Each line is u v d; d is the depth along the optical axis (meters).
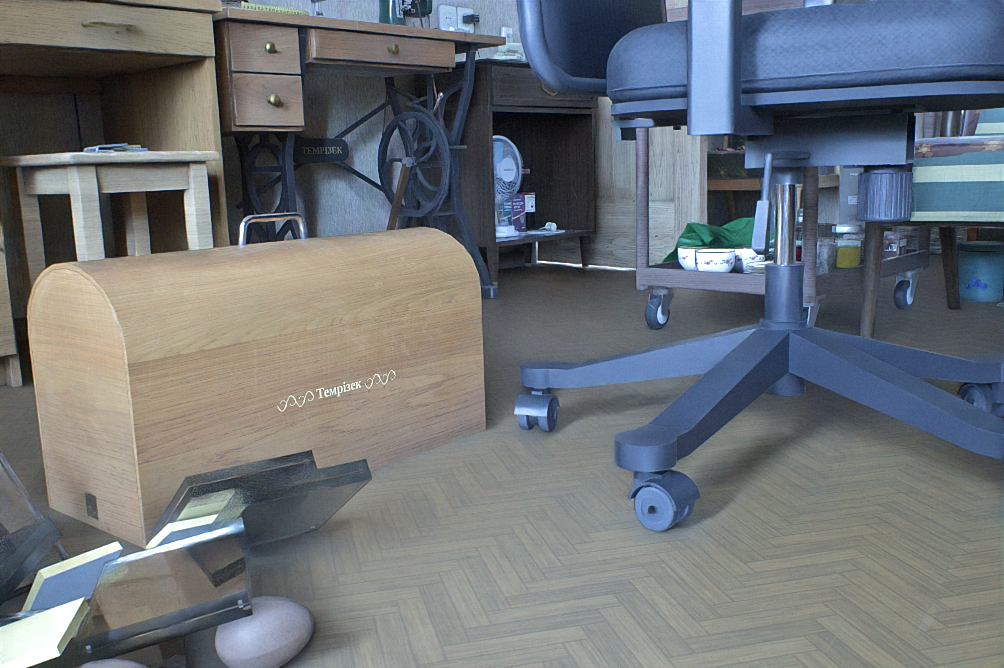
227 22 2.168
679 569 0.937
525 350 2.050
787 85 1.012
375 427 1.271
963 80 0.951
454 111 3.114
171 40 1.996
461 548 1.005
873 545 0.979
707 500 1.122
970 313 2.332
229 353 1.086
